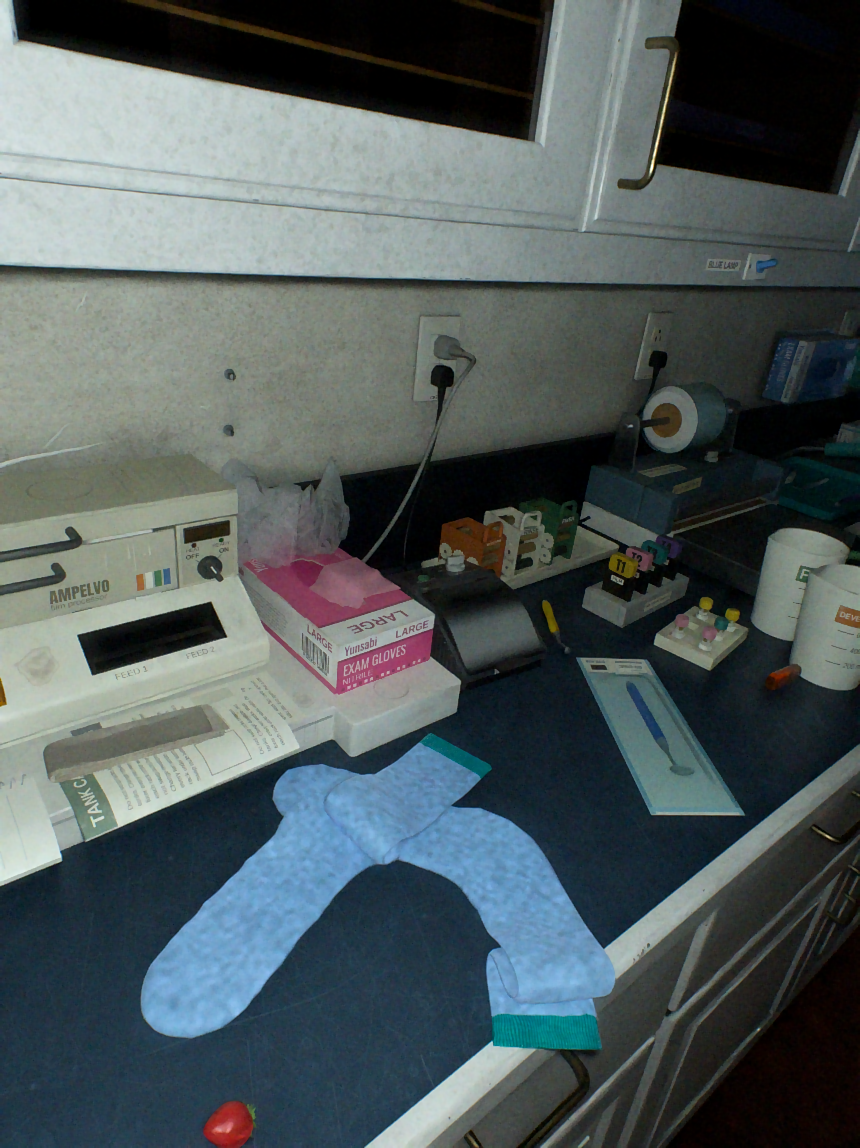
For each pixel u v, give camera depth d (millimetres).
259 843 634
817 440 1887
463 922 586
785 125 1000
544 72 589
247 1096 463
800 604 1015
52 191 429
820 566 947
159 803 617
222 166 459
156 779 627
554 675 906
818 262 993
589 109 620
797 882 957
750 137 849
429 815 665
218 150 454
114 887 583
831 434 1925
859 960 1607
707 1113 1302
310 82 687
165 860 610
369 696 763
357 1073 481
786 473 1402
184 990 509
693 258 823
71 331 731
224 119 450
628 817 706
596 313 1198
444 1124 464
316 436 958
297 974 535
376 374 977
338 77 630
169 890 585
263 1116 455
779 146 893
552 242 683
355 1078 478
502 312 1071
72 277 713
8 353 705
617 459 1281
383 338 961
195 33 506
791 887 946
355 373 956
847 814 980
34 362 722
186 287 781
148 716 698
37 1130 438
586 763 768
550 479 1270
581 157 636
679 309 1332
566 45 581
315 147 490
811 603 930
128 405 793
